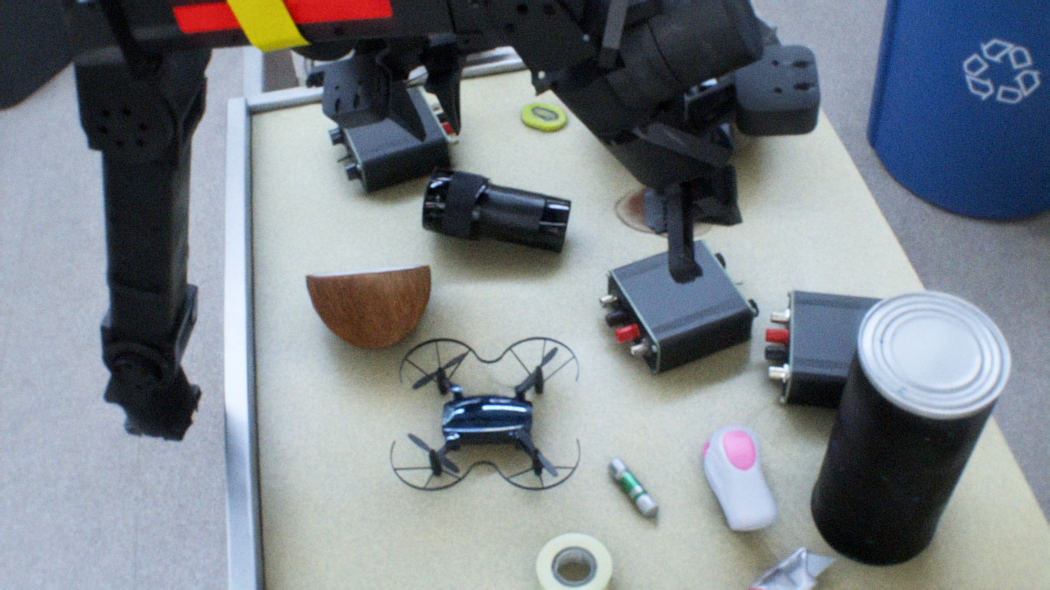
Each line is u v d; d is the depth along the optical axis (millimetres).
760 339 947
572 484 858
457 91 930
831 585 786
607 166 1105
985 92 1986
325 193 1096
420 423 903
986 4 1858
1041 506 1764
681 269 627
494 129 1151
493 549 822
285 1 564
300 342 967
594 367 935
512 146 1132
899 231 2216
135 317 781
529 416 870
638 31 559
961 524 813
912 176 2247
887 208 2263
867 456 712
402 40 857
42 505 1851
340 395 926
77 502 1854
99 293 2194
